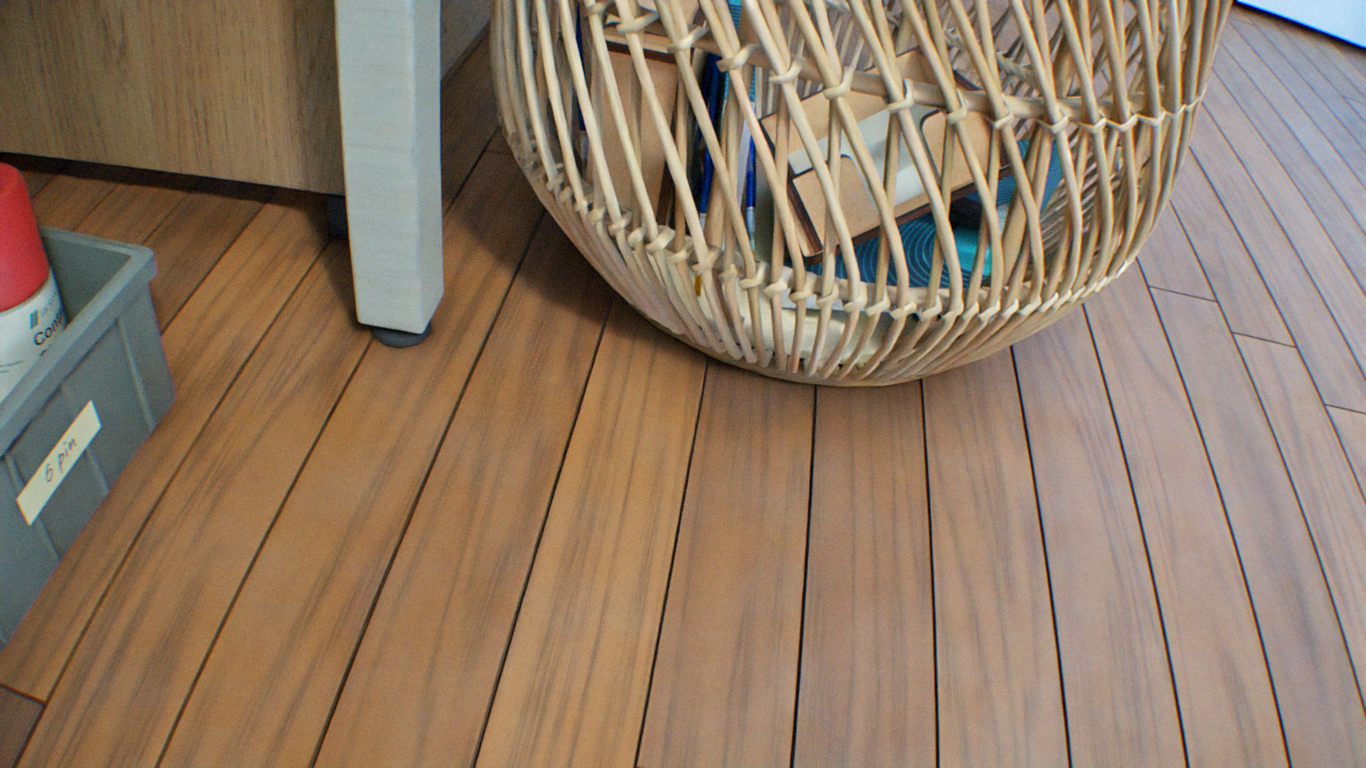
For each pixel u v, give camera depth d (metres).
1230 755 0.391
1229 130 0.937
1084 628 0.443
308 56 0.524
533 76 0.461
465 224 0.627
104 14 0.515
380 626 0.402
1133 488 0.518
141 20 0.517
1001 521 0.489
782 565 0.454
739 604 0.435
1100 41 1.070
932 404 0.551
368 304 0.512
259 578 0.410
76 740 0.334
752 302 0.452
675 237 0.445
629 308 0.582
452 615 0.412
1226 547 0.491
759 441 0.513
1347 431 0.581
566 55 0.438
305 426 0.481
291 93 0.541
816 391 0.549
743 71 0.403
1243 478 0.534
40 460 0.371
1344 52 1.314
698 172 0.539
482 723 0.376
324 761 0.352
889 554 0.466
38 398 0.357
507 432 0.496
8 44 0.533
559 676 0.397
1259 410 0.585
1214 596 0.464
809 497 0.492
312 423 0.484
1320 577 0.479
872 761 0.382
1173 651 0.435
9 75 0.548
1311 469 0.547
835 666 0.415
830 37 0.368
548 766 0.365
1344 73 1.219
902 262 0.417
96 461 0.411
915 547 0.471
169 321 0.526
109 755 0.333
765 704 0.398
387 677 0.384
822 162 0.394
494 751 0.367
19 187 0.353
